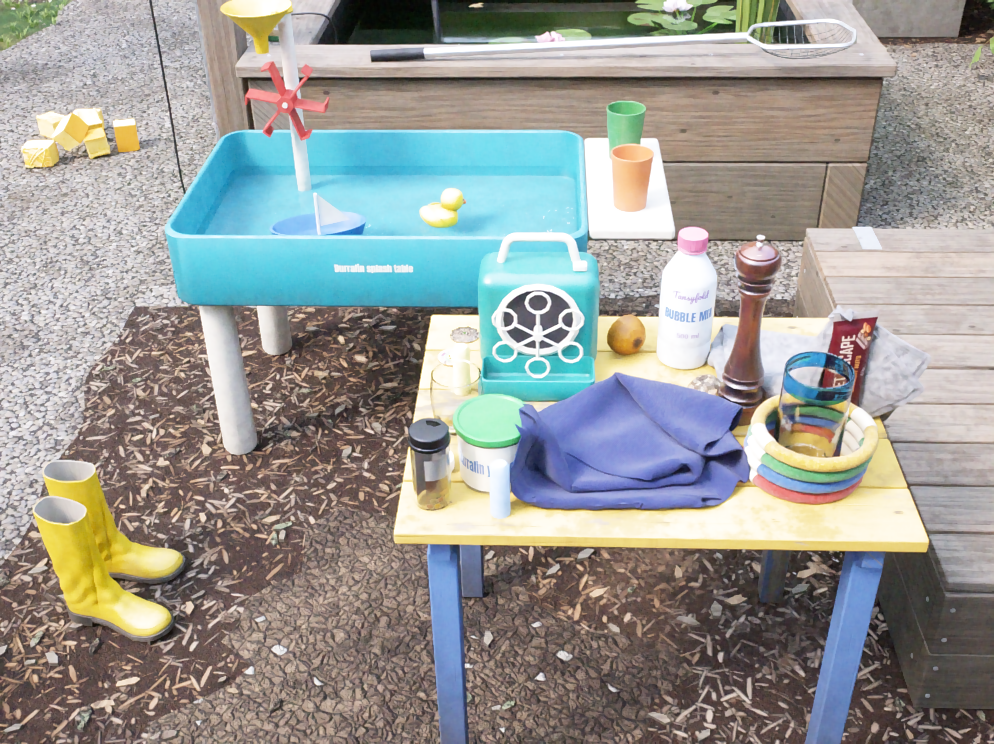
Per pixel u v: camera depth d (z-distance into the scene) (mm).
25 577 1967
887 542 1259
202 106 3824
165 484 2173
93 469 1863
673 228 1941
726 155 2824
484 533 1278
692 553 1993
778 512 1299
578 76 2705
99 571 1809
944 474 1755
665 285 1490
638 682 1756
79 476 1880
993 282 2243
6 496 2149
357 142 2328
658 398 1443
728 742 1662
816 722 1490
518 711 1714
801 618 1862
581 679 1763
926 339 2075
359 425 2320
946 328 2105
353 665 1793
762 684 1750
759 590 1897
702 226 2937
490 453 1294
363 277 1968
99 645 1834
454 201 2112
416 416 1464
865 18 4267
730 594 1910
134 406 2388
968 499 1705
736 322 1643
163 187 3291
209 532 2058
